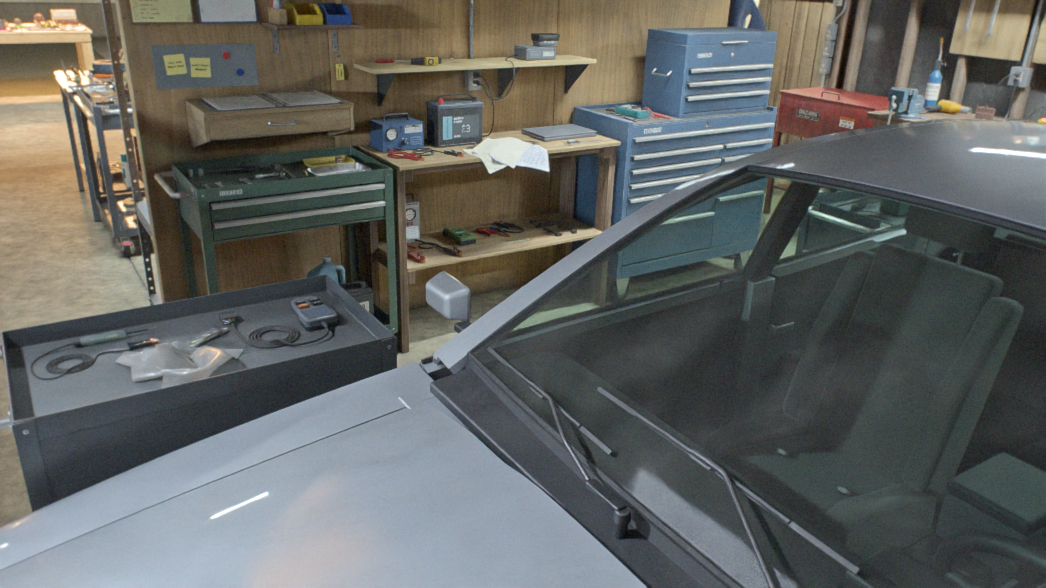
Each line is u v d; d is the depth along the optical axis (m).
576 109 4.385
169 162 3.411
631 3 4.406
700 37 4.166
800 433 2.411
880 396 2.252
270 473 1.528
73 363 1.876
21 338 1.931
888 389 2.235
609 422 1.628
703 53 4.214
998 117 5.071
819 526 1.978
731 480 1.229
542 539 1.265
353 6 3.605
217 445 1.650
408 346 3.841
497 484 1.406
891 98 4.905
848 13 5.916
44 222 5.431
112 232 4.863
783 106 5.850
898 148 1.822
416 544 1.277
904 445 2.188
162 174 3.327
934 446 2.063
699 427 2.443
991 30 5.018
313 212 3.296
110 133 7.972
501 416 1.607
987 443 2.346
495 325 1.821
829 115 5.544
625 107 4.304
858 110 5.353
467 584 1.191
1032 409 2.548
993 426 2.381
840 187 1.671
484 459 1.488
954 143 1.834
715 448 2.240
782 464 2.199
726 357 2.398
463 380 1.736
